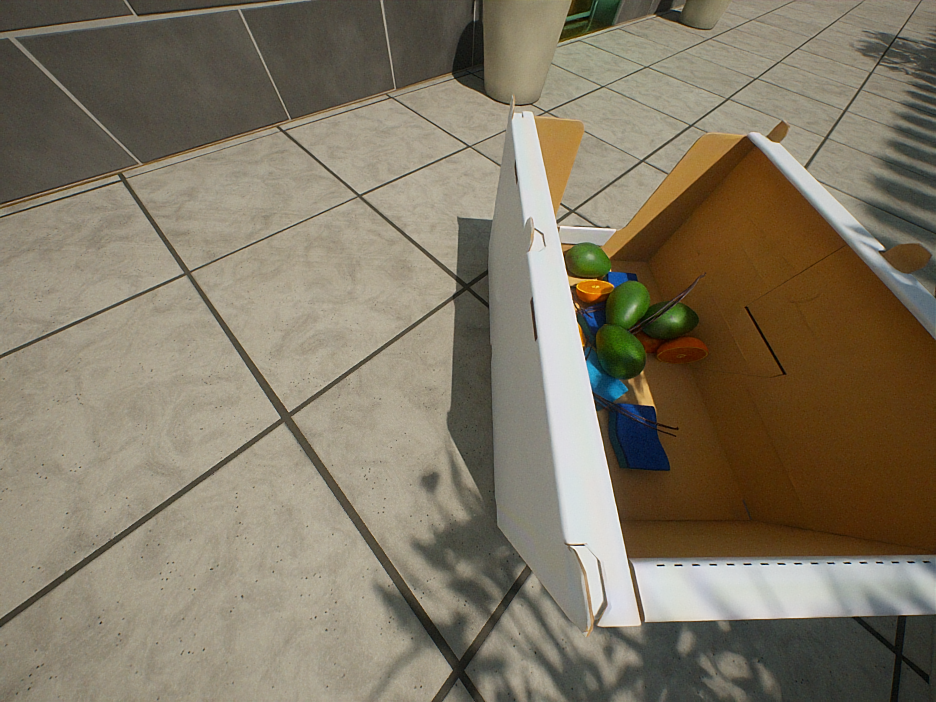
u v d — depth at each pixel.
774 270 0.346
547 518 0.154
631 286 0.419
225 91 0.634
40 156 0.525
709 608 0.121
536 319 0.191
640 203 0.690
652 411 0.396
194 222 0.548
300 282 0.497
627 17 1.456
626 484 0.371
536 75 0.836
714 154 0.385
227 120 0.668
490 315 0.473
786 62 1.340
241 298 0.472
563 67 1.095
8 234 0.501
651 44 1.323
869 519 0.260
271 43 0.635
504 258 0.340
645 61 1.201
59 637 0.270
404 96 0.875
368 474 0.358
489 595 0.310
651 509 0.359
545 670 0.283
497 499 0.331
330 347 0.441
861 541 0.254
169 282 0.479
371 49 0.775
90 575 0.293
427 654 0.284
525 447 0.207
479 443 0.387
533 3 0.686
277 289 0.486
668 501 0.365
